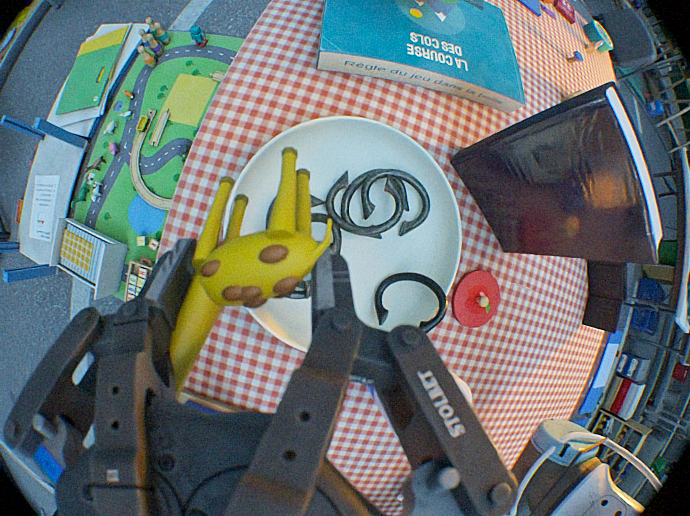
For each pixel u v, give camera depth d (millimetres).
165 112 898
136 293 872
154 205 916
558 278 349
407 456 66
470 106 313
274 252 84
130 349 60
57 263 780
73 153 805
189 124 930
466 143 314
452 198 260
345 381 60
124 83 860
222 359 282
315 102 284
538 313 345
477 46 271
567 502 118
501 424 349
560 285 351
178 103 915
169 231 268
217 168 273
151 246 901
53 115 759
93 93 771
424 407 58
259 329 287
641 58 517
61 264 801
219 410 271
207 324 93
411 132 302
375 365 74
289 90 279
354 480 314
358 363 76
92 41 737
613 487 97
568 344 363
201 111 934
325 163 278
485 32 273
